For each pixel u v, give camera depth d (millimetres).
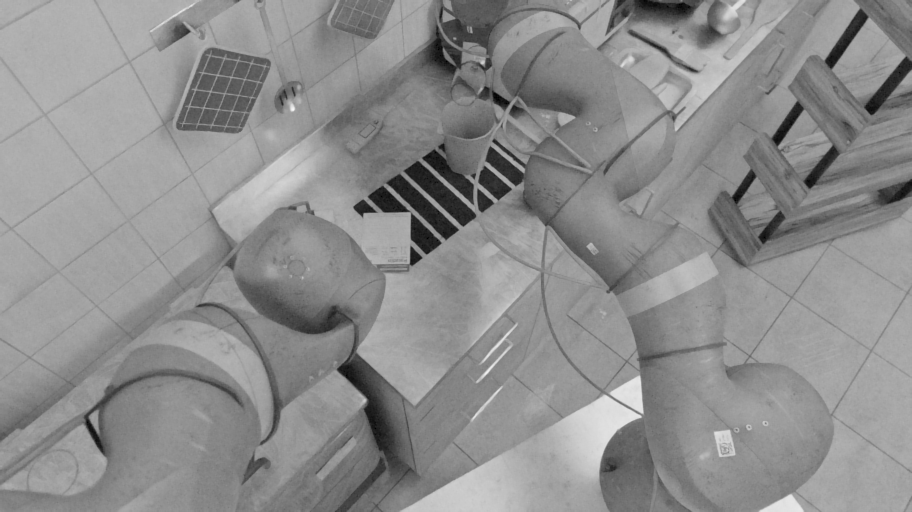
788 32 2158
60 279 1209
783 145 2197
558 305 1951
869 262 2411
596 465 1195
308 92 1425
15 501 414
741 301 2330
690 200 2544
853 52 2946
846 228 2360
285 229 666
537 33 923
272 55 1275
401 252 1408
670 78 1661
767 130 2720
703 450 792
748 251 2305
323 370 646
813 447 793
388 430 1742
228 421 508
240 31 1178
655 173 890
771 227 2195
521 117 1602
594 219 874
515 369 2070
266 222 677
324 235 687
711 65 1692
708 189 2570
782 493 797
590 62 904
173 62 1108
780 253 2354
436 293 1364
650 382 855
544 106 975
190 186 1322
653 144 863
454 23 1199
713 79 1668
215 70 1124
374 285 713
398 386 1265
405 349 1303
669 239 854
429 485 2015
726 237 2409
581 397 2155
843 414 2131
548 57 917
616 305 2320
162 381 501
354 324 672
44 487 1159
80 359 1386
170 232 1360
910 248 2442
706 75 1674
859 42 2978
